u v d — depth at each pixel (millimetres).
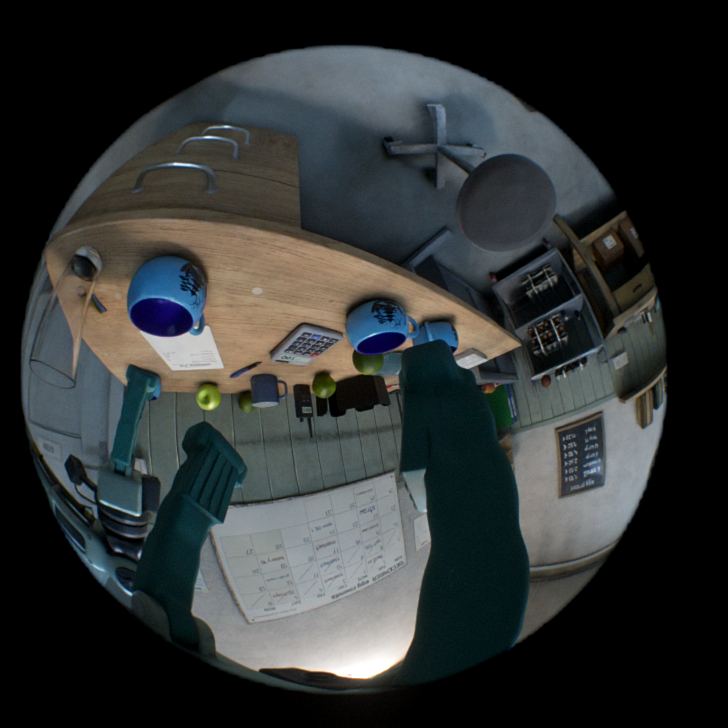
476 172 264
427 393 54
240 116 306
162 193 152
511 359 1536
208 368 499
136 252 148
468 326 510
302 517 715
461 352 709
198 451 78
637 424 411
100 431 443
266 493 693
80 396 413
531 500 1215
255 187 243
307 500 752
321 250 240
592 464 784
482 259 1226
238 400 723
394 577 789
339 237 1014
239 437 718
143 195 134
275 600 496
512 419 1333
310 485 792
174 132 179
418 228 988
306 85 236
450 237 1048
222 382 620
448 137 451
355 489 874
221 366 505
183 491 57
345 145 528
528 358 1404
